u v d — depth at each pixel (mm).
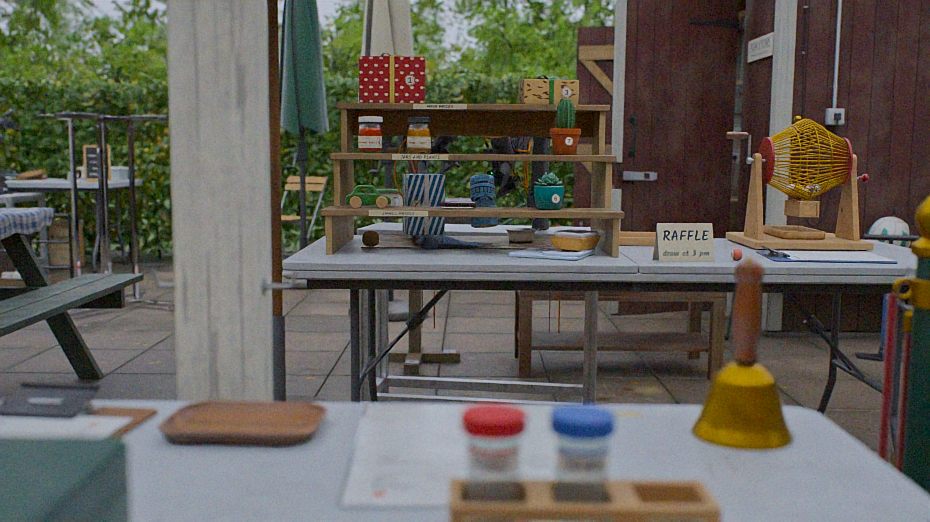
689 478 826
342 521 724
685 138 5623
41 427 940
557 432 648
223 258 1088
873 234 4604
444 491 787
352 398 2553
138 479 812
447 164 3155
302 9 6660
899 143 5051
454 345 4887
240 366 1103
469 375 4241
